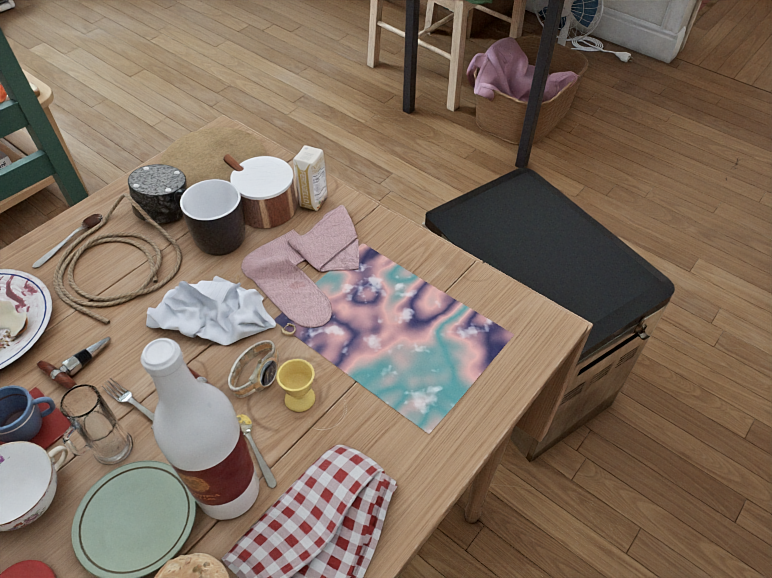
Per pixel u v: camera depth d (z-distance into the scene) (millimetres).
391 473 803
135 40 2855
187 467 651
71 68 2713
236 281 997
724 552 1475
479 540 1489
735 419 1690
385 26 2548
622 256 1406
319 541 718
